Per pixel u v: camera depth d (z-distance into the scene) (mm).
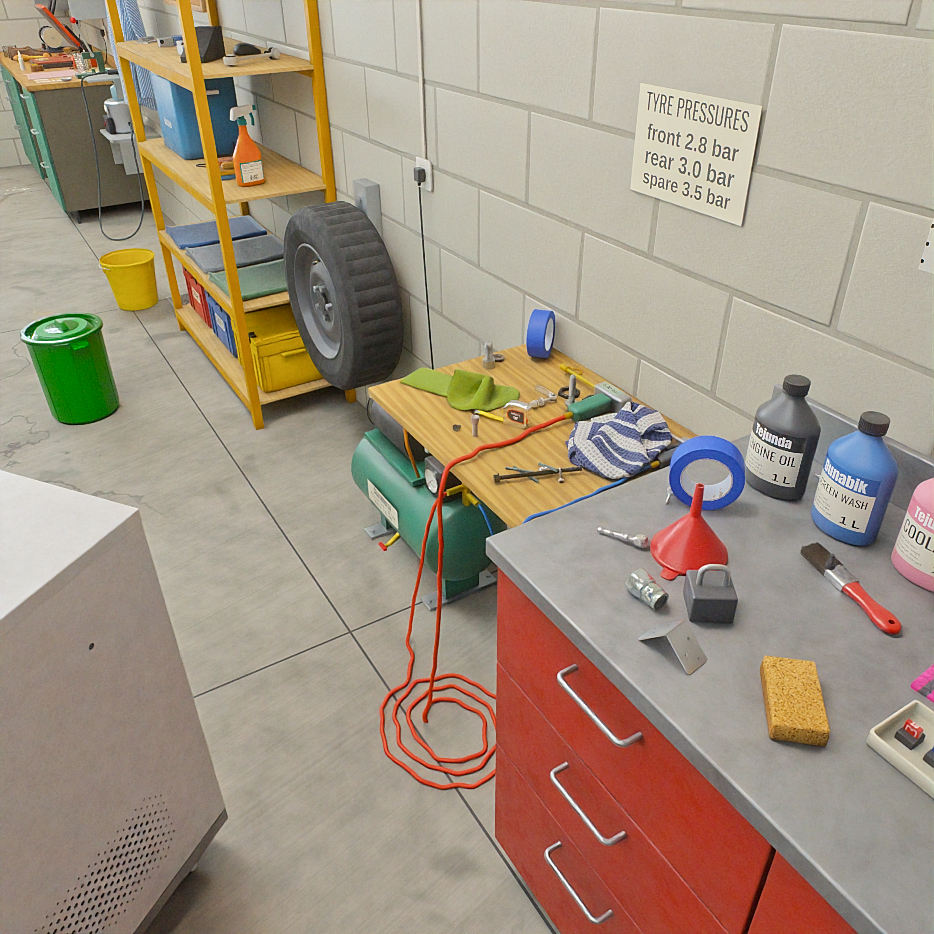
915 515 1142
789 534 1275
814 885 837
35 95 5234
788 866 888
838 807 880
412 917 1672
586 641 1096
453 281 2449
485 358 1981
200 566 2607
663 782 1062
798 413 1279
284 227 3659
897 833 854
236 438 3265
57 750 1243
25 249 5263
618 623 1116
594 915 1385
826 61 1232
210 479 3022
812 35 1239
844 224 1287
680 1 1432
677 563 1198
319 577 2556
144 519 2820
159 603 1398
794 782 906
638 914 1239
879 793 893
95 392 3323
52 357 3178
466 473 1607
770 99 1334
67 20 6875
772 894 929
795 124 1308
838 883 810
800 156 1317
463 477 1602
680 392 1730
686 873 1080
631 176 1657
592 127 1723
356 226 2612
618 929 1318
